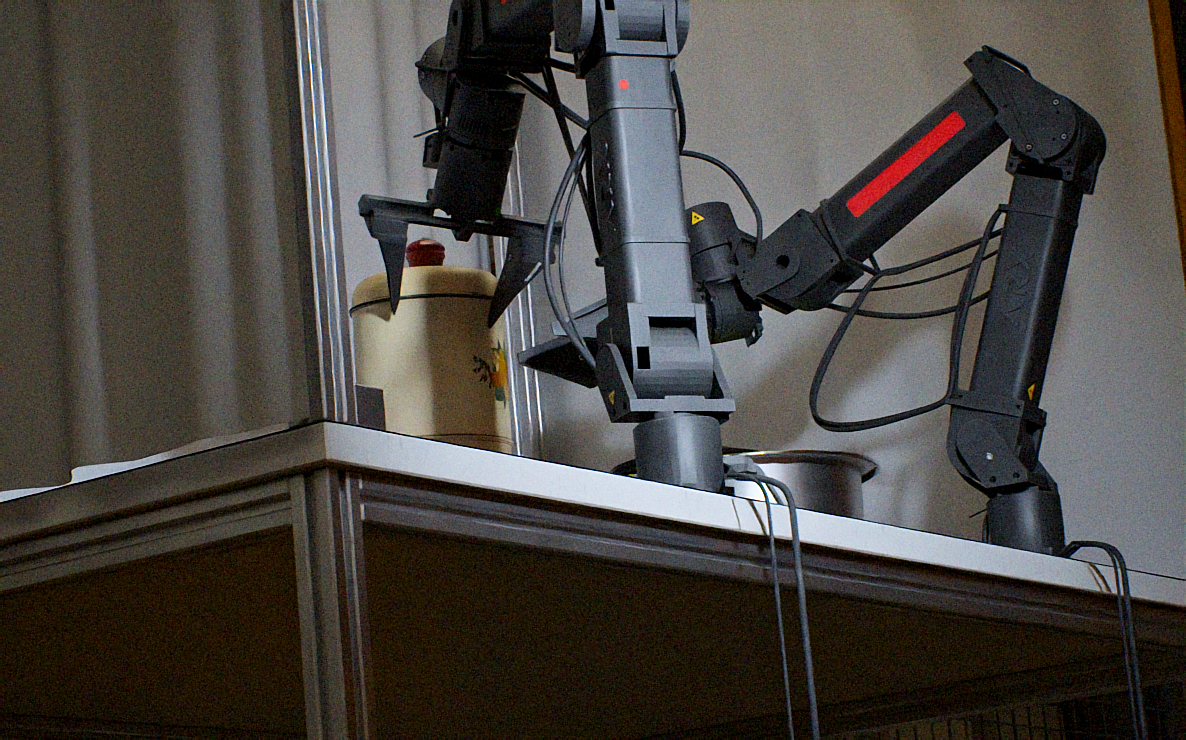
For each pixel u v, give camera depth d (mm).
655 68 2443
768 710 3340
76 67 2113
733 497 2345
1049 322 2809
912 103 3433
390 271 2745
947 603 2583
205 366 2021
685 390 2391
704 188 3576
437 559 2343
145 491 2069
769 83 3553
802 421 3476
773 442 3487
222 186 2040
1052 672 3203
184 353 2032
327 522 1995
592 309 2828
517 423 3625
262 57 2039
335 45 3557
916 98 3431
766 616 2737
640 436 2365
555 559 2208
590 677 2993
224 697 2907
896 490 3398
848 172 3472
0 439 2115
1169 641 2888
